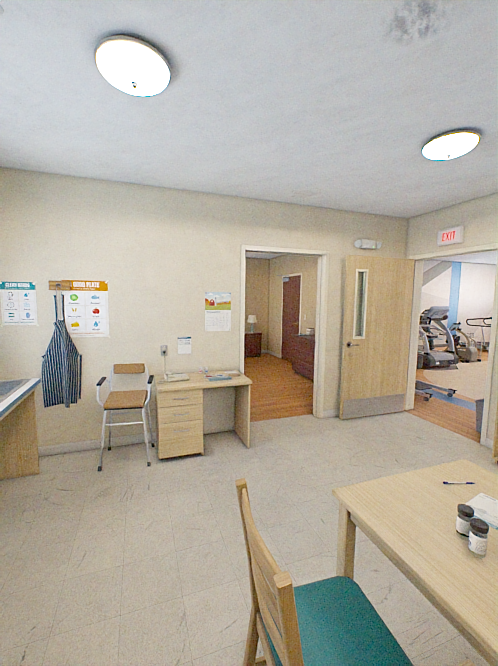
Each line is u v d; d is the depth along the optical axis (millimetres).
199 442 3026
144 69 1414
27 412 2649
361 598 1154
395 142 2205
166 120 1965
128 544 1961
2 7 1208
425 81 1588
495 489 1334
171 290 3292
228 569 1789
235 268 3501
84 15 1238
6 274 2797
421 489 1327
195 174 2819
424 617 1531
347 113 1869
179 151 2380
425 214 3993
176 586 1680
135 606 1569
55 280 2928
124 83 1493
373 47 1378
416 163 2539
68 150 2385
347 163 2554
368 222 4034
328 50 1398
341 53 1414
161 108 1841
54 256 2906
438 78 1565
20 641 1404
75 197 2914
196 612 1542
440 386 5209
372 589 1676
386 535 1065
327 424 3883
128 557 1864
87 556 1867
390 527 1103
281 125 2006
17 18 1255
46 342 2955
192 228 3300
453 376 6431
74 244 2951
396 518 1149
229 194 3351
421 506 1218
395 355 4199
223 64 1489
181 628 1467
